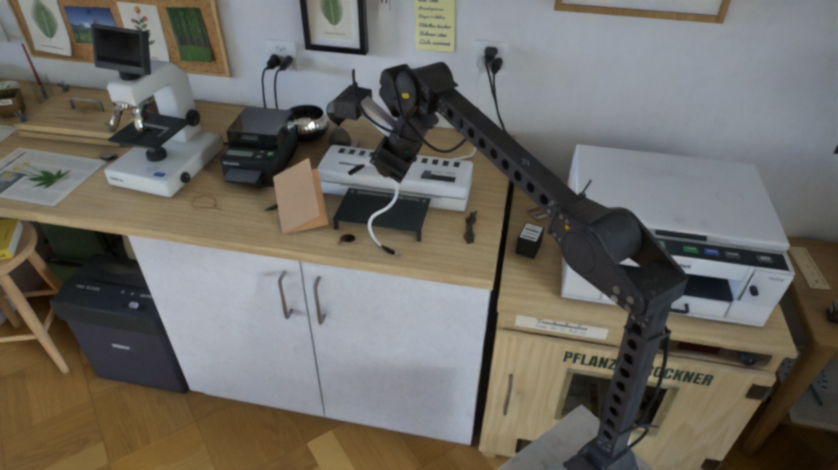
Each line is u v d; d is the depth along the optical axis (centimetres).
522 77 153.2
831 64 136.0
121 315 163.5
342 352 149.0
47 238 206.3
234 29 161.4
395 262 123.1
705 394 131.4
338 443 173.5
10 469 166.3
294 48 160.4
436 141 161.0
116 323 166.6
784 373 173.7
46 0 166.1
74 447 171.7
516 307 127.1
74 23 169.0
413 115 97.6
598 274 69.2
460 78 156.9
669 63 143.3
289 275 134.5
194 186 143.5
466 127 86.4
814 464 169.9
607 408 81.4
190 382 173.8
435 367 145.1
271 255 127.6
